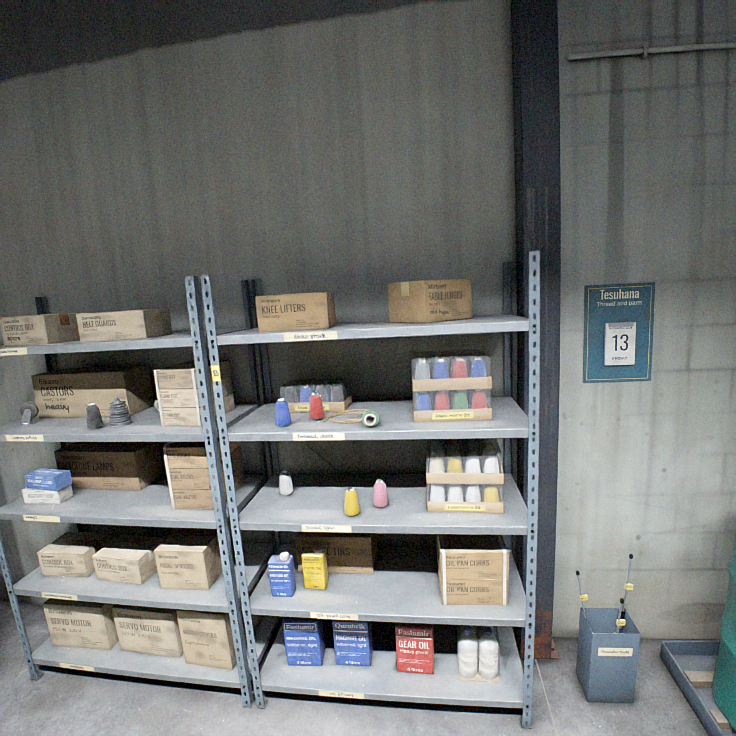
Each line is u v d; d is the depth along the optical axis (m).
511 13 1.703
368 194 1.923
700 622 2.052
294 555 2.154
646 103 1.709
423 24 1.772
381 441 2.114
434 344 1.998
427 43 1.783
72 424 1.923
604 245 1.826
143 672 1.935
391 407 1.906
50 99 2.045
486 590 1.709
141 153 2.030
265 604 1.802
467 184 1.860
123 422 1.847
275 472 2.204
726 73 1.648
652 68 1.683
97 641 2.069
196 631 1.930
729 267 1.771
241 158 1.971
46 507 1.930
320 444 2.160
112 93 1.999
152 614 1.994
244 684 1.863
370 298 2.002
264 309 1.646
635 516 2.007
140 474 2.081
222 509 1.721
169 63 1.940
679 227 1.772
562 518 2.057
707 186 1.730
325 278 2.014
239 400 2.179
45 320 1.790
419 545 2.182
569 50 1.714
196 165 2.005
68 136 2.065
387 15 1.784
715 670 1.765
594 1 1.669
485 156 1.830
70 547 2.075
